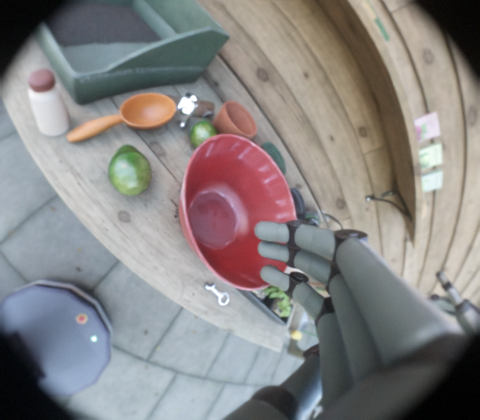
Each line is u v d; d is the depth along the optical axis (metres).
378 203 0.506
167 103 0.292
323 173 0.565
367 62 0.216
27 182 0.471
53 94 0.110
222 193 0.393
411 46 0.166
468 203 0.268
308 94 0.404
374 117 0.347
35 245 0.464
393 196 0.458
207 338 1.027
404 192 0.352
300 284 0.083
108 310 0.657
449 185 0.298
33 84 0.077
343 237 0.053
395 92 0.178
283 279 0.092
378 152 0.402
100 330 0.456
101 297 0.655
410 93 0.245
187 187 0.280
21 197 0.438
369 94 0.315
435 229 0.404
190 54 0.284
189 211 0.318
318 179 0.590
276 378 1.373
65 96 0.168
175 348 0.839
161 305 0.891
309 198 0.626
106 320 0.536
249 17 0.298
